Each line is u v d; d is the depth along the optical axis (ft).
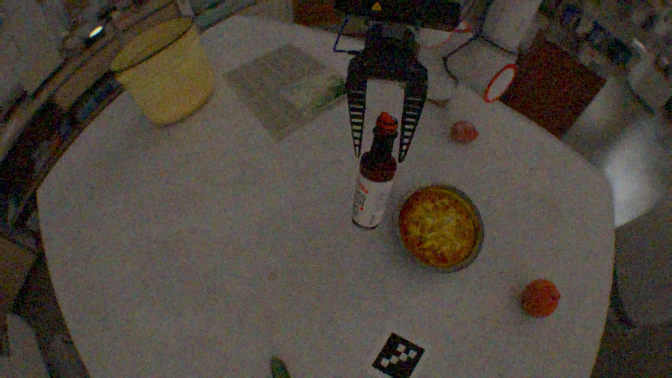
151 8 3.985
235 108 2.147
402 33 0.777
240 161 1.838
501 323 1.221
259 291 1.368
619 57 2.259
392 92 2.215
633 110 7.253
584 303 1.192
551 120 4.739
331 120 2.032
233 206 1.648
